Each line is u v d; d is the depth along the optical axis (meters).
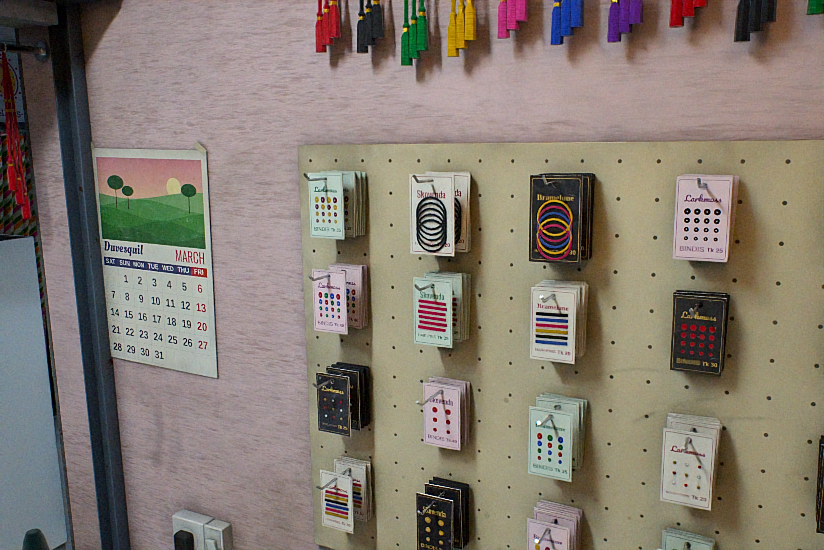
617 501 1.063
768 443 0.953
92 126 1.453
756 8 0.852
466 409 1.142
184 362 1.441
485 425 1.142
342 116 1.184
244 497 1.435
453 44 1.032
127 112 1.402
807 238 0.892
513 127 1.055
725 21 0.907
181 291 1.412
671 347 0.949
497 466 1.145
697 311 0.927
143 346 1.488
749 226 0.919
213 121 1.309
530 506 1.130
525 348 1.088
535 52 1.022
